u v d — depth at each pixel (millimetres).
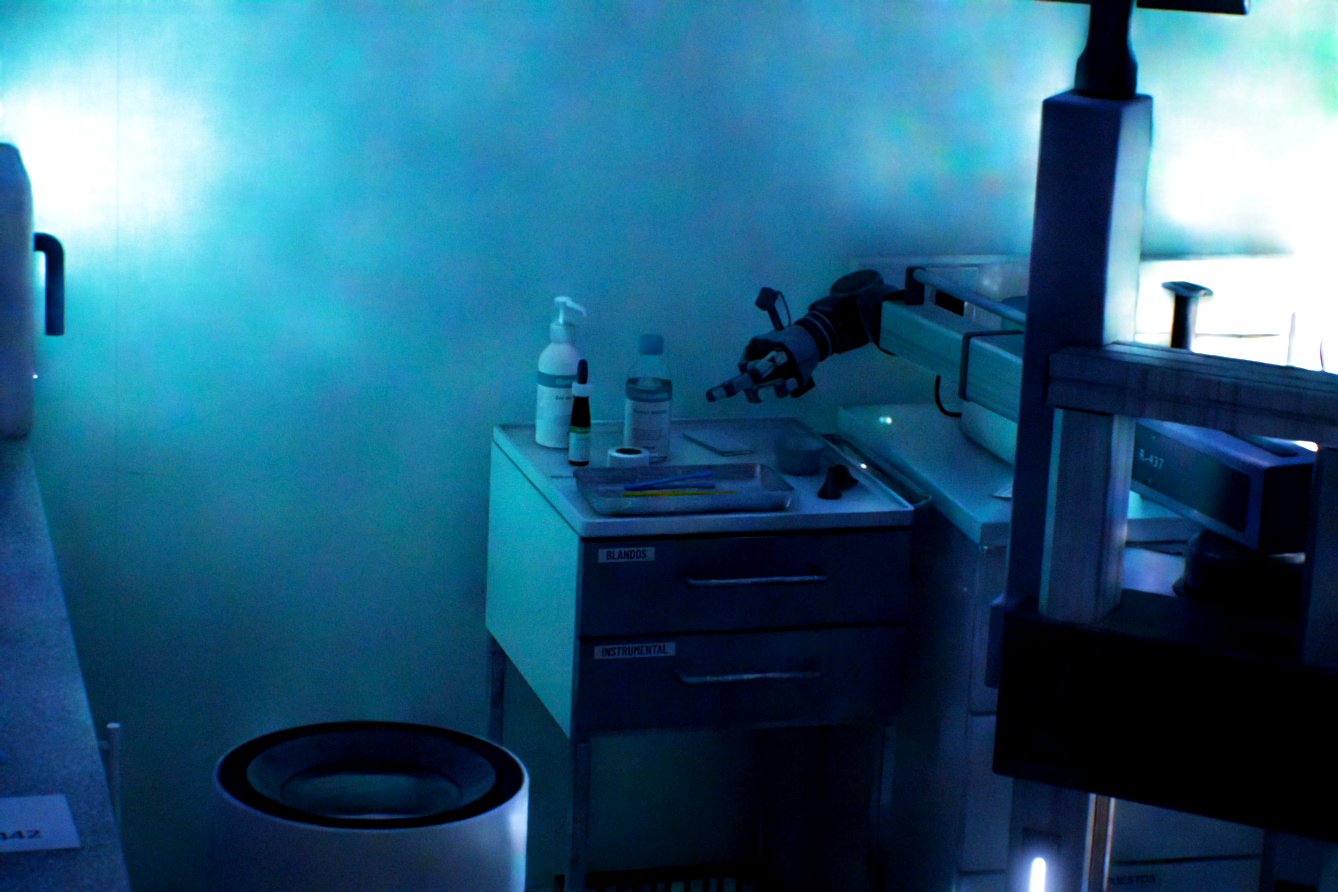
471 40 3884
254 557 3983
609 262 4000
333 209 3895
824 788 4246
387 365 3962
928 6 4019
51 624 2879
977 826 3721
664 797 4209
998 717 3108
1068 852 3103
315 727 2508
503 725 4029
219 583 3980
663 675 3614
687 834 4231
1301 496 3116
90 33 3767
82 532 3919
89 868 2334
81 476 3901
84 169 3806
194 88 3814
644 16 3930
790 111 4009
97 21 3765
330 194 3889
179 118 3819
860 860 4099
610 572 3563
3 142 3774
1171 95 4134
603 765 4175
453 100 3897
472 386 3997
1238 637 3035
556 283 3990
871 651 3682
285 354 3926
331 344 3938
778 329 3890
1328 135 4205
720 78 3975
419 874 2312
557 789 4167
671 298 4033
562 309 3866
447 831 2314
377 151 3890
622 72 3942
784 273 4063
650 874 3997
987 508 3669
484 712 4114
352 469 3986
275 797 2382
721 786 4226
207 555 3967
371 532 4013
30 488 3310
